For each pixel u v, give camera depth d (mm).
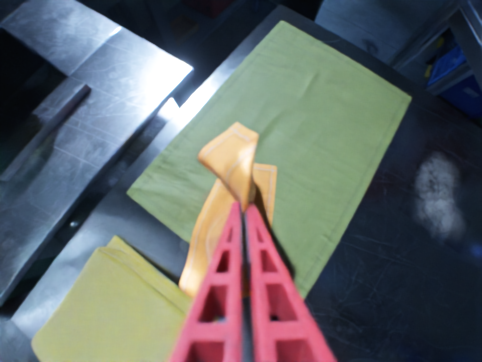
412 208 212
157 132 373
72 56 236
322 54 255
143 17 1048
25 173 200
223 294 51
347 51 259
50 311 180
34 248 183
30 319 177
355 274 196
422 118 239
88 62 234
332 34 265
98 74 230
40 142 207
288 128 229
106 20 250
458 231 208
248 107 234
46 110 218
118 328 168
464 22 356
